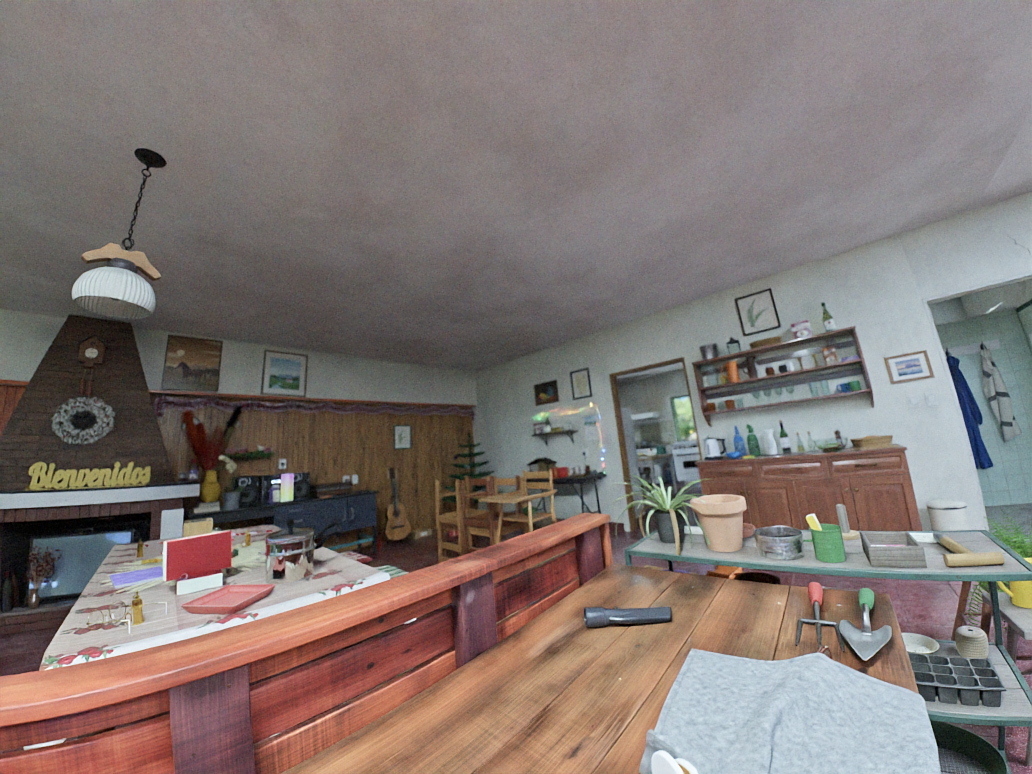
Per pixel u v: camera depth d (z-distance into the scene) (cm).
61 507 235.5
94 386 279.7
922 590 186.3
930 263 265.1
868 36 123.4
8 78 99.6
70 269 220.2
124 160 148.3
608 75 140.5
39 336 270.1
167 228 198.8
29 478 230.0
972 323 327.0
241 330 364.9
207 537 116.5
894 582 203.9
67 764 32.0
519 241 257.4
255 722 48.3
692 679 53.8
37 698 30.7
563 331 474.1
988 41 117.9
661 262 307.0
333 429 466.5
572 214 231.6
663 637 68.1
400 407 545.5
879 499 244.8
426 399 574.0
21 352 258.9
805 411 319.0
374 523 425.9
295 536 117.8
